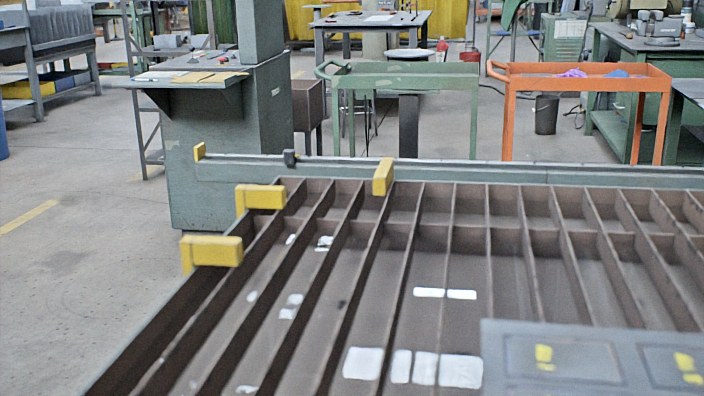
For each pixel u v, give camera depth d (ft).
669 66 12.676
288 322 3.386
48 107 23.089
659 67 12.713
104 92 25.592
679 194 5.219
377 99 23.169
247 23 10.369
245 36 10.442
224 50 12.135
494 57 32.238
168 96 10.727
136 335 3.349
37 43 21.487
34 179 15.281
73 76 23.665
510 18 12.253
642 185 5.539
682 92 9.695
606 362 2.976
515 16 12.439
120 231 12.180
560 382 2.844
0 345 8.587
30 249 11.491
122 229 12.270
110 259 11.028
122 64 26.962
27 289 10.065
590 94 17.624
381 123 19.763
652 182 5.517
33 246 11.611
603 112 17.535
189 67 10.492
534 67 11.506
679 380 2.840
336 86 10.684
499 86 24.995
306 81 15.124
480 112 20.876
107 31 41.695
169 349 3.189
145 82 9.599
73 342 8.617
